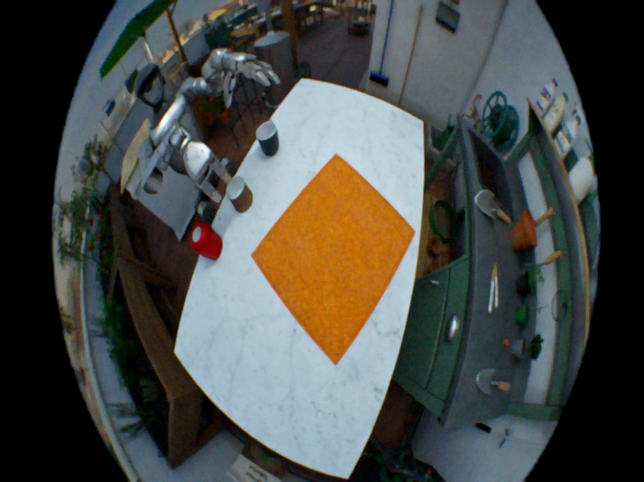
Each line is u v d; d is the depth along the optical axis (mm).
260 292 476
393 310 458
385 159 629
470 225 516
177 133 274
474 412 240
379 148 648
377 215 548
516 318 306
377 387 388
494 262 403
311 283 483
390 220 543
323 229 533
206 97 1408
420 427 754
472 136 643
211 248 447
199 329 426
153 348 399
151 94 1594
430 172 1101
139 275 673
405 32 1105
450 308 515
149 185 265
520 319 278
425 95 1567
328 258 505
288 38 1304
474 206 476
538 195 307
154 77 209
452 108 1447
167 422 270
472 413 241
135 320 380
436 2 632
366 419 355
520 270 378
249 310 458
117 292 431
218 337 424
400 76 1567
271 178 601
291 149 644
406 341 789
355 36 3042
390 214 549
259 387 385
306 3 2499
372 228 534
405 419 888
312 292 475
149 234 1387
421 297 803
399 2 857
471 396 266
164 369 378
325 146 647
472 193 501
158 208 939
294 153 637
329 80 2140
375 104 750
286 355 421
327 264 500
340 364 415
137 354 341
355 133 673
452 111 1475
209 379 373
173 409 291
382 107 745
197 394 469
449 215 1216
